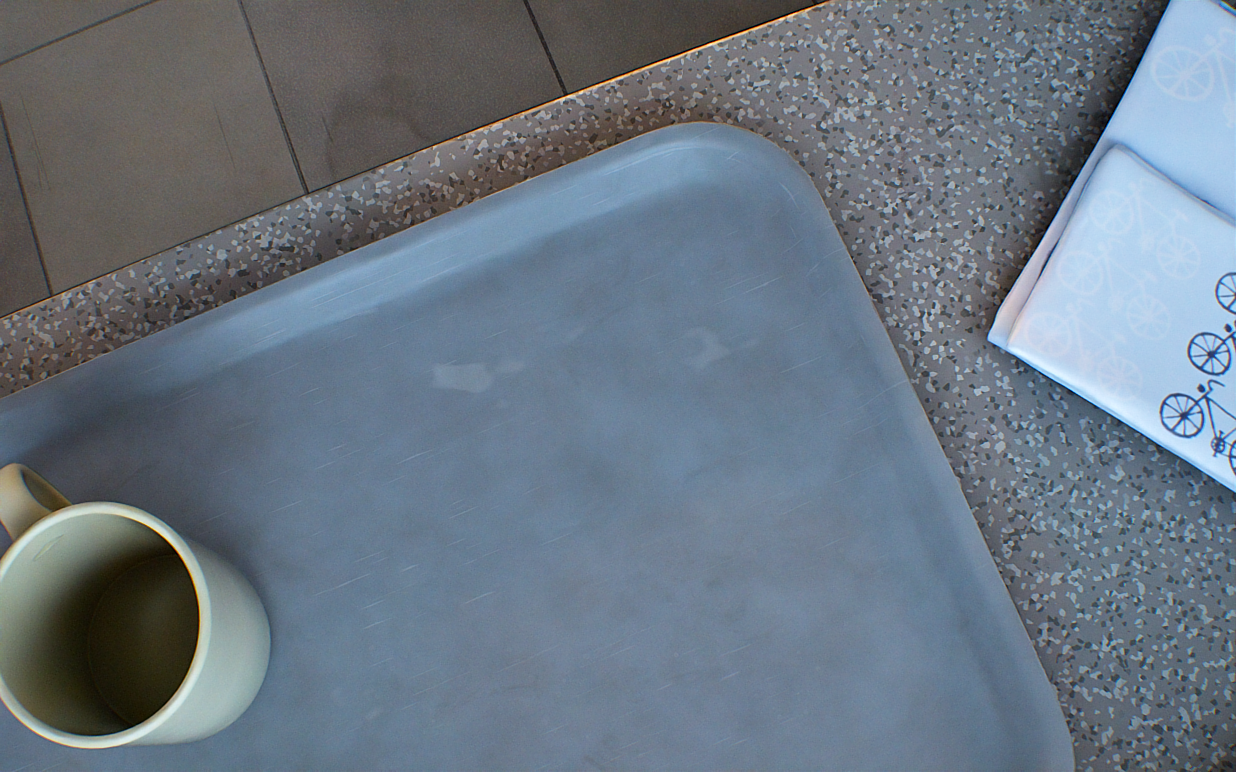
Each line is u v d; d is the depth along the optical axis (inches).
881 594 21.96
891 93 24.09
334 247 23.61
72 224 62.09
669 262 23.29
